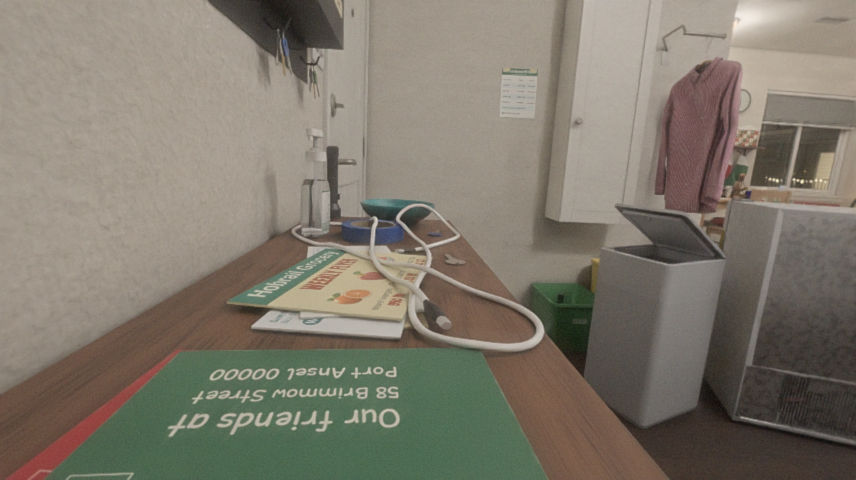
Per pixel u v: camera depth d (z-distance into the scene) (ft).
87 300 0.834
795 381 4.558
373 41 6.552
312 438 0.525
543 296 6.725
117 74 0.898
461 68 6.731
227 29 1.445
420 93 6.762
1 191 0.644
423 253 1.730
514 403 0.650
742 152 17.227
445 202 7.151
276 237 1.921
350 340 0.851
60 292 0.766
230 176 1.520
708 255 4.837
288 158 2.290
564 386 0.709
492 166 7.087
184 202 1.201
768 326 4.573
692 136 6.356
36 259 0.712
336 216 2.629
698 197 6.106
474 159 7.040
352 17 4.813
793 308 4.460
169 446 0.496
